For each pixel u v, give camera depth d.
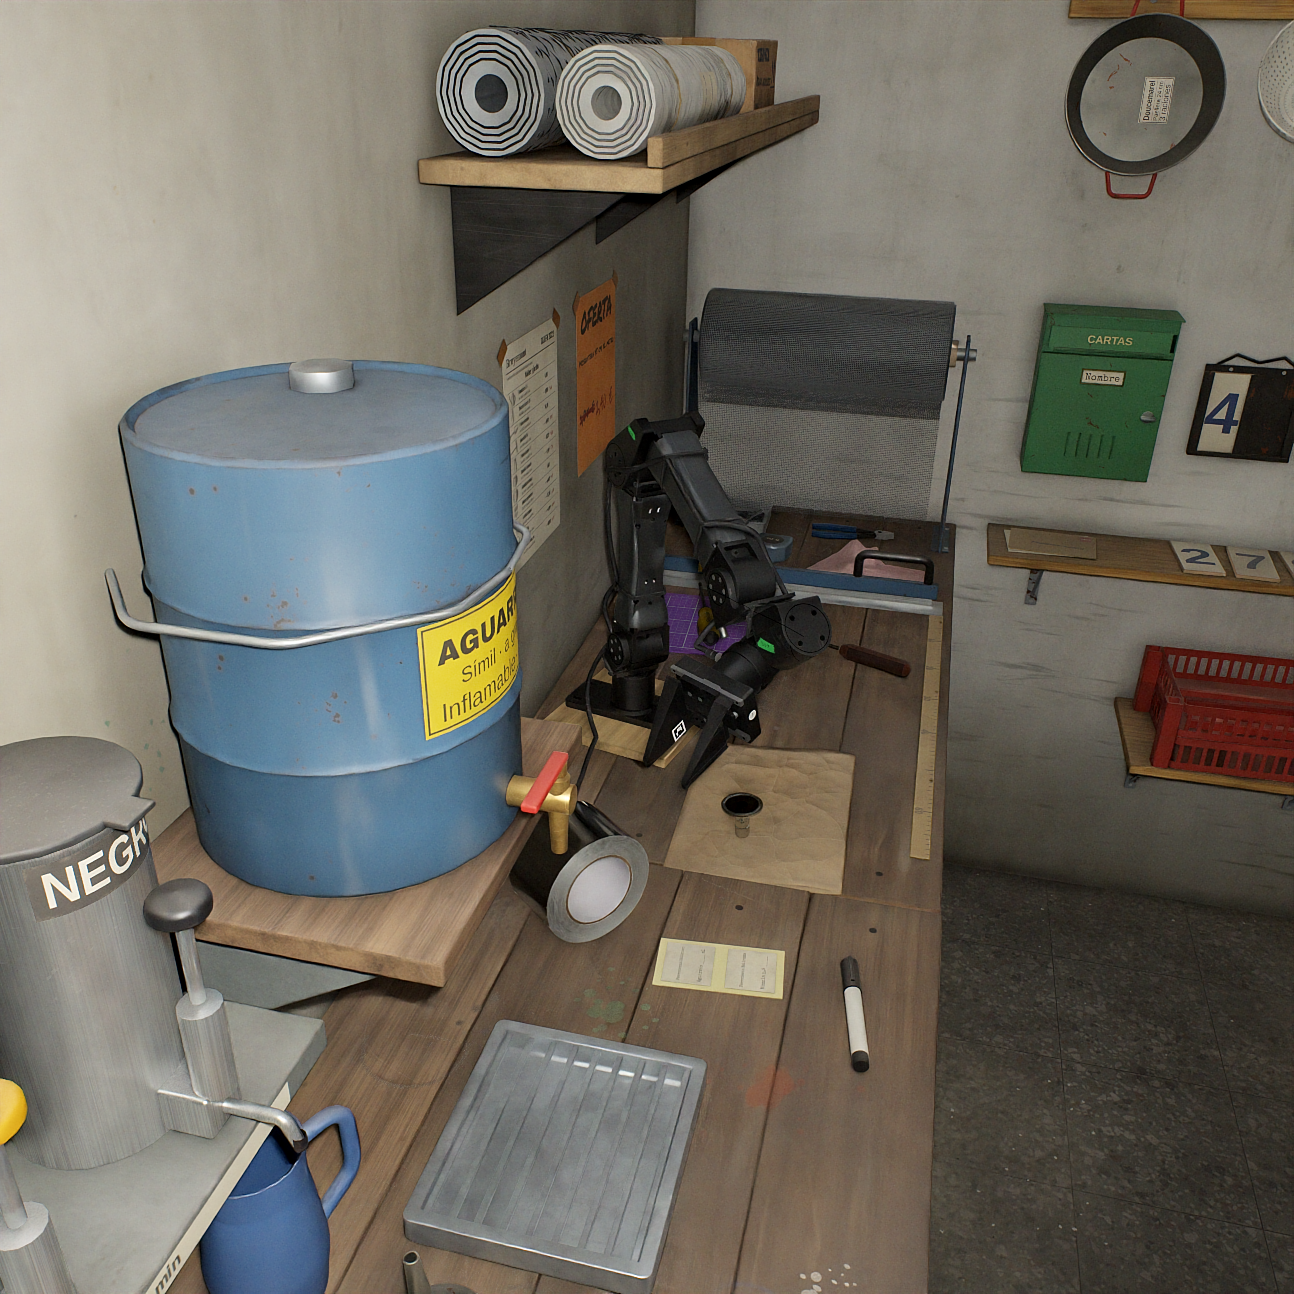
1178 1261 1.886
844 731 1.669
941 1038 2.305
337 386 0.786
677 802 1.504
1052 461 2.243
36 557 0.695
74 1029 0.610
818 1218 0.949
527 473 1.541
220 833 0.778
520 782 0.830
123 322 0.744
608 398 1.883
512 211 1.189
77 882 0.579
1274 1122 2.134
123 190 0.729
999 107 2.082
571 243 1.601
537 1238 0.899
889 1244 0.929
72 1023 0.608
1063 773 2.623
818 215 2.235
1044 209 2.136
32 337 0.671
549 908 1.183
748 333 2.132
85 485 0.729
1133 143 1.965
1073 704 2.545
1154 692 2.427
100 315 0.723
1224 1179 2.025
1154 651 2.391
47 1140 0.642
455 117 1.126
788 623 1.238
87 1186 0.643
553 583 1.719
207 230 0.816
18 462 0.672
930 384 2.073
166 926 0.593
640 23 1.797
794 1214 0.952
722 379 2.160
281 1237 0.818
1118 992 2.425
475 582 0.731
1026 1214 1.959
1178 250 2.112
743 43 1.676
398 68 1.058
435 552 0.695
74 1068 0.621
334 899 0.776
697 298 2.360
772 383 2.141
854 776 1.564
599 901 1.253
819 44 2.108
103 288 0.722
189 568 0.682
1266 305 2.116
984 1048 2.284
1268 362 2.153
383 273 1.079
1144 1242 1.915
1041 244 2.162
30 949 0.582
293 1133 0.665
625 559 1.542
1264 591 2.161
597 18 1.591
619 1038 1.118
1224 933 2.592
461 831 0.792
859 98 2.130
